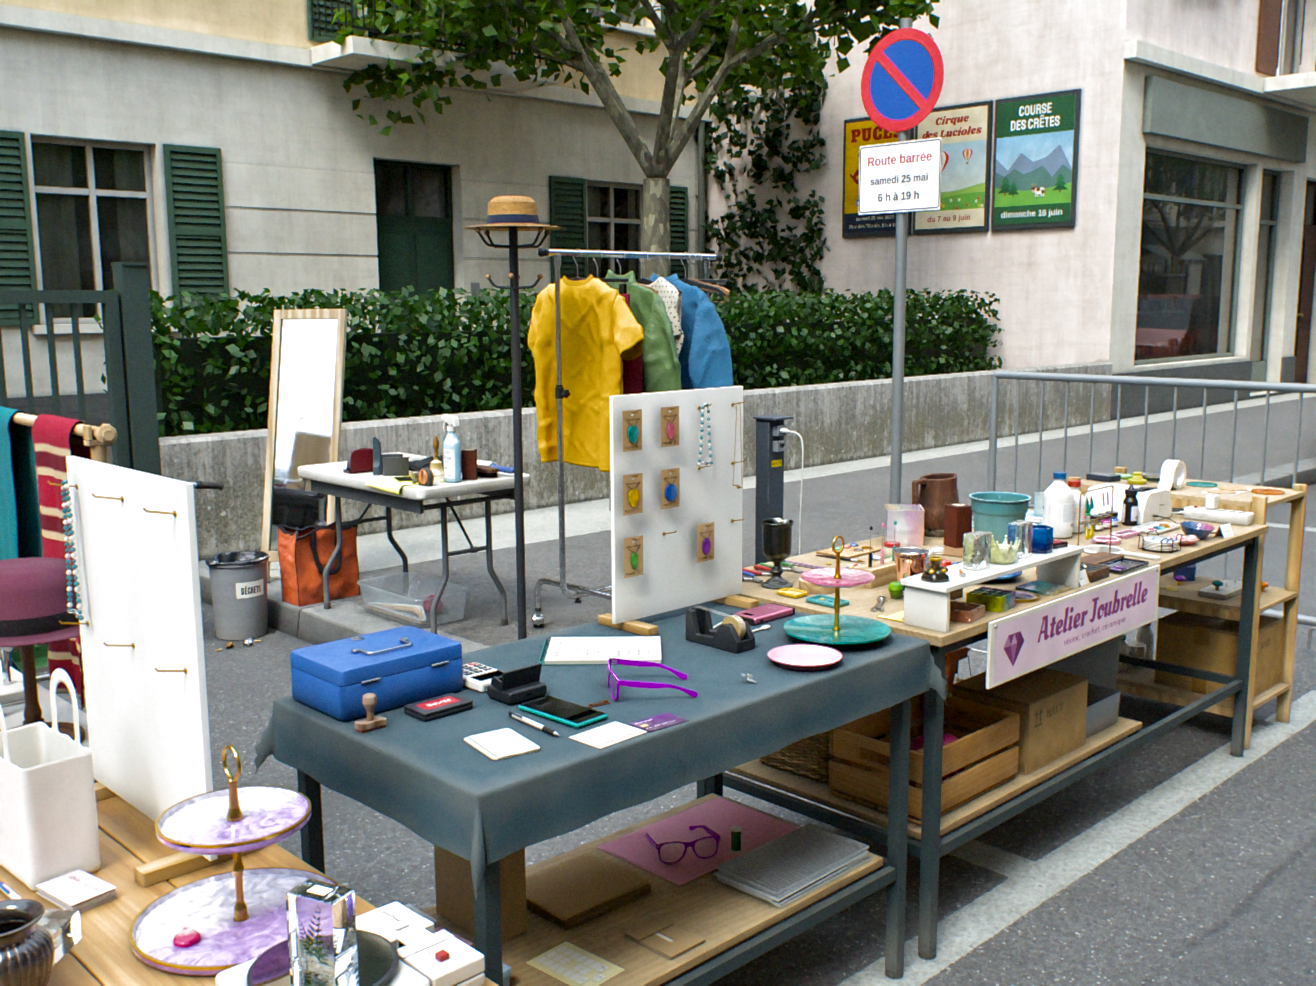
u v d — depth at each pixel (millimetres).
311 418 5863
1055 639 2918
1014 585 3046
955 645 2675
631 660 2296
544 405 4812
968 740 2863
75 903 1471
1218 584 4089
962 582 2639
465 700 2142
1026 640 2821
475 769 1867
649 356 4659
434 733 2024
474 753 1933
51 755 1660
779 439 5616
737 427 2828
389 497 4865
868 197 6492
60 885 1517
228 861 1612
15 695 2248
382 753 1948
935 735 2650
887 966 2664
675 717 2089
